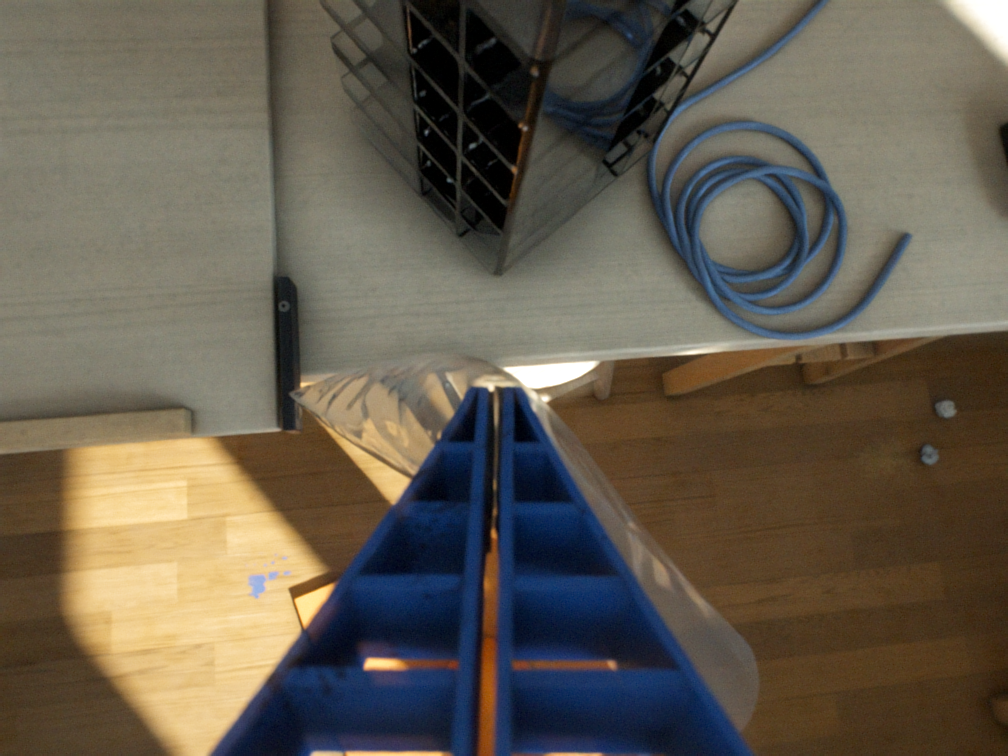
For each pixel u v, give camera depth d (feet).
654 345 1.483
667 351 1.515
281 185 1.470
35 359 1.306
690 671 0.294
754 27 1.649
